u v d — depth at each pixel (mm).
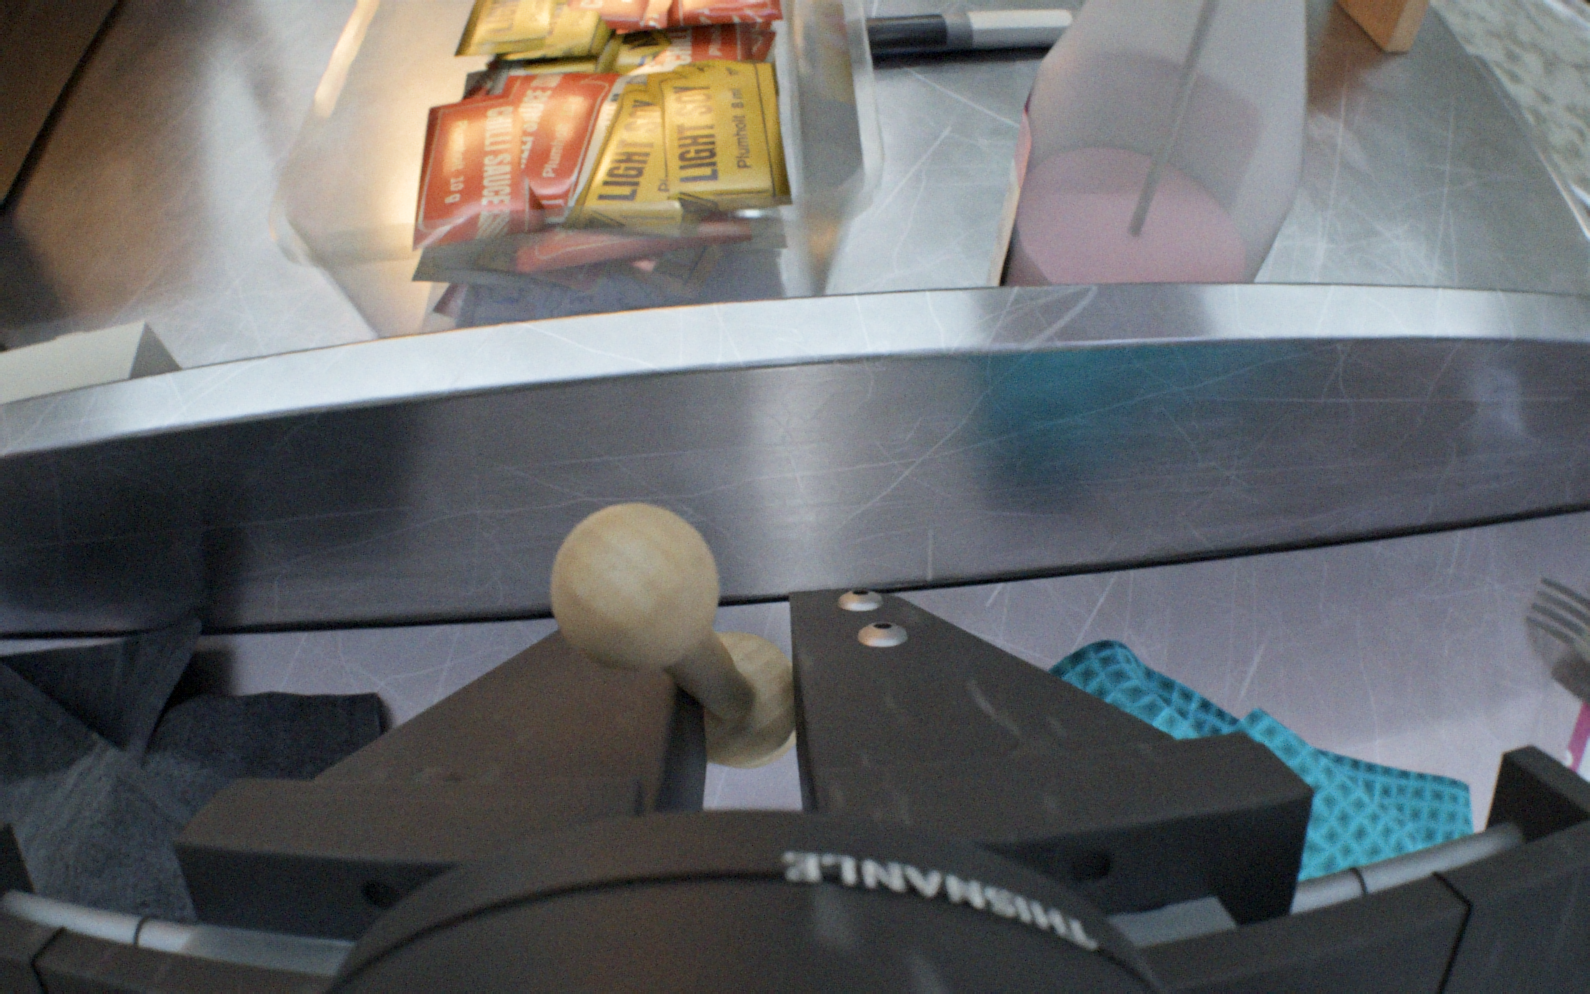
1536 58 687
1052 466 251
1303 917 56
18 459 201
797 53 428
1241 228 218
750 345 206
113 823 224
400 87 428
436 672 299
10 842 69
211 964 55
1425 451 261
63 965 51
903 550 288
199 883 61
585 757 92
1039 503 269
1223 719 283
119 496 223
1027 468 251
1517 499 303
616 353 206
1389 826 236
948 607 308
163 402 204
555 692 110
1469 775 274
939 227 378
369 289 370
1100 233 234
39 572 257
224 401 203
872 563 294
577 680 113
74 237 398
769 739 148
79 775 247
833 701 104
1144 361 211
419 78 430
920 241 374
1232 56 187
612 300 343
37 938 53
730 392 211
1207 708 283
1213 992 52
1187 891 63
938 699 103
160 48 469
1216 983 52
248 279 376
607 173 322
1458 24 696
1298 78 195
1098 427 235
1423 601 304
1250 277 246
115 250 390
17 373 238
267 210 394
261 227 389
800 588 306
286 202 396
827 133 402
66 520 230
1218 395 226
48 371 237
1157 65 196
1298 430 244
